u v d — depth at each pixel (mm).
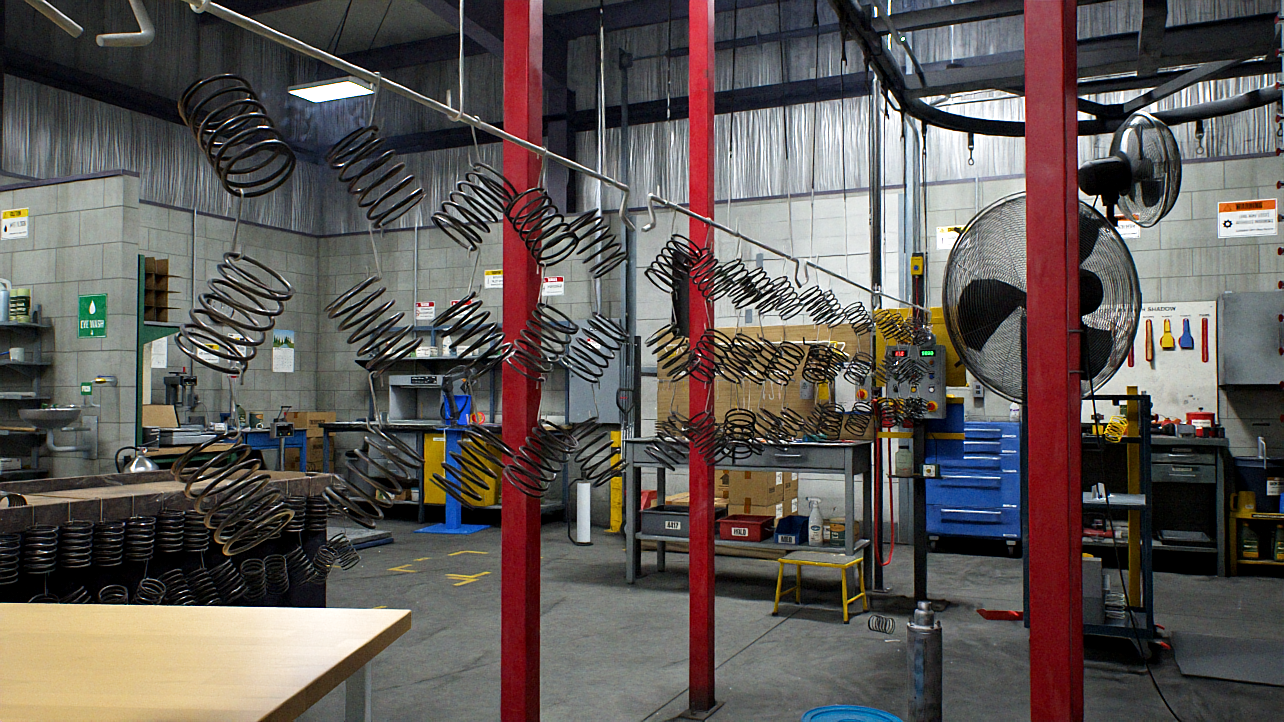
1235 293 6653
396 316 1268
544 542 7855
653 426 8698
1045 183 1998
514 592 2507
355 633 1340
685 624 5056
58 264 5761
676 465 6020
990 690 3932
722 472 7741
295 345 10236
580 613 5307
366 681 1464
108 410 5548
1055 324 1983
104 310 5581
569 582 6183
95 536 3066
